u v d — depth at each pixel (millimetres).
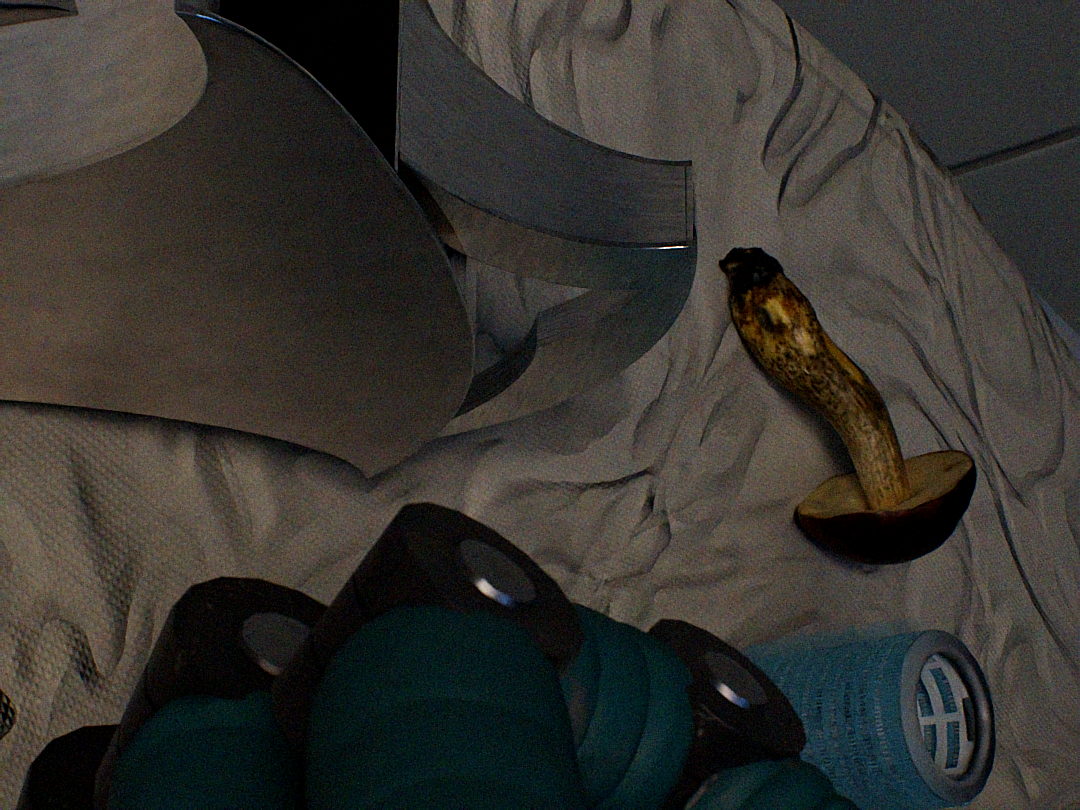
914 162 509
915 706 348
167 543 326
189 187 235
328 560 349
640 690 137
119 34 233
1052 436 530
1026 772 489
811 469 453
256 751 135
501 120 258
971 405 505
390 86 237
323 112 218
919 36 664
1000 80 673
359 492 357
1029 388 526
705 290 439
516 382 325
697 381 431
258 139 224
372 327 274
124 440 324
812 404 437
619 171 271
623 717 135
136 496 324
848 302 476
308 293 264
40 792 154
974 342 512
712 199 447
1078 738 509
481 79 256
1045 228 729
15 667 302
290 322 273
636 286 283
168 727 138
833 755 355
